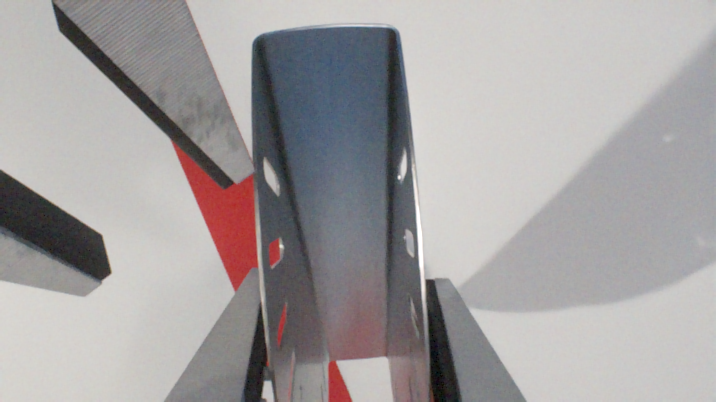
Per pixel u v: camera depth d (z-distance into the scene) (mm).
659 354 278
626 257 275
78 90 248
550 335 272
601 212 273
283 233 108
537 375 272
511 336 270
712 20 276
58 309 249
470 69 265
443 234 266
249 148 256
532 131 269
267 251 86
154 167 252
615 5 271
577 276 273
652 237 276
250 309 95
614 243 274
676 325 278
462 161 266
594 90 271
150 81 55
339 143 114
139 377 253
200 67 57
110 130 250
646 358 277
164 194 253
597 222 273
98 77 249
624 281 275
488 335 269
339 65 97
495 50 266
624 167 274
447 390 85
